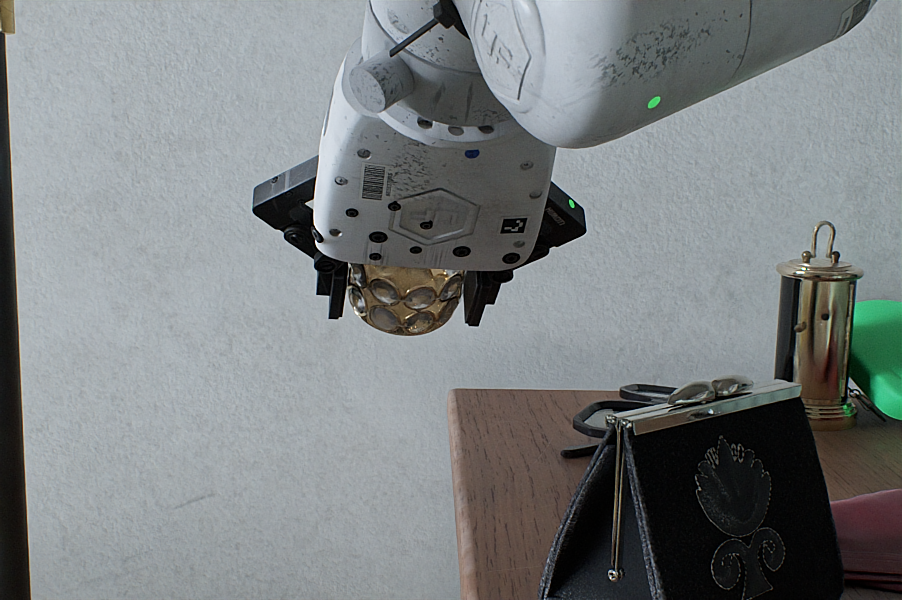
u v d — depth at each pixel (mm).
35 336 823
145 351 827
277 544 855
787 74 804
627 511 444
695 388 435
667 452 423
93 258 814
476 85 422
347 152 470
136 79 793
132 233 812
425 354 833
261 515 850
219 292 821
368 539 857
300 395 836
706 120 808
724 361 839
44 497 844
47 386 830
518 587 479
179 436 838
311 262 819
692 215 820
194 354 828
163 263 816
